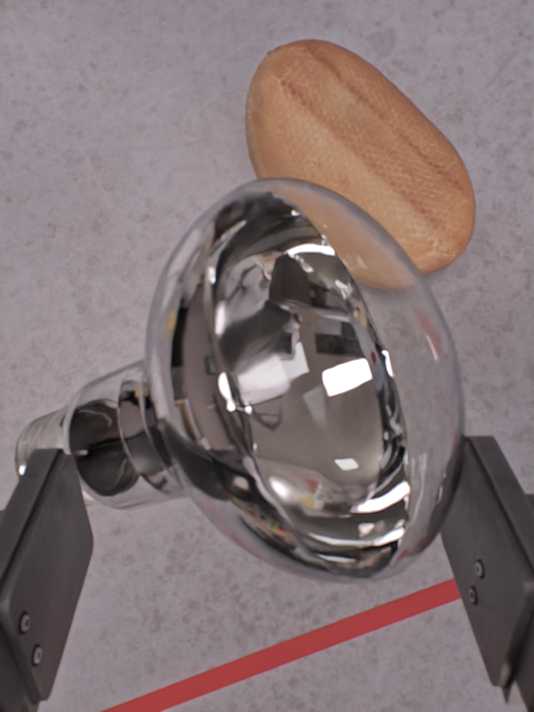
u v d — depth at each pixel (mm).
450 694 366
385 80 325
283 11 400
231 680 372
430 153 317
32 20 407
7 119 403
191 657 374
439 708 366
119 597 378
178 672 374
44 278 394
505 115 389
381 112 316
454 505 128
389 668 369
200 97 398
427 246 313
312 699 369
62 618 117
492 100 391
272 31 399
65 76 403
